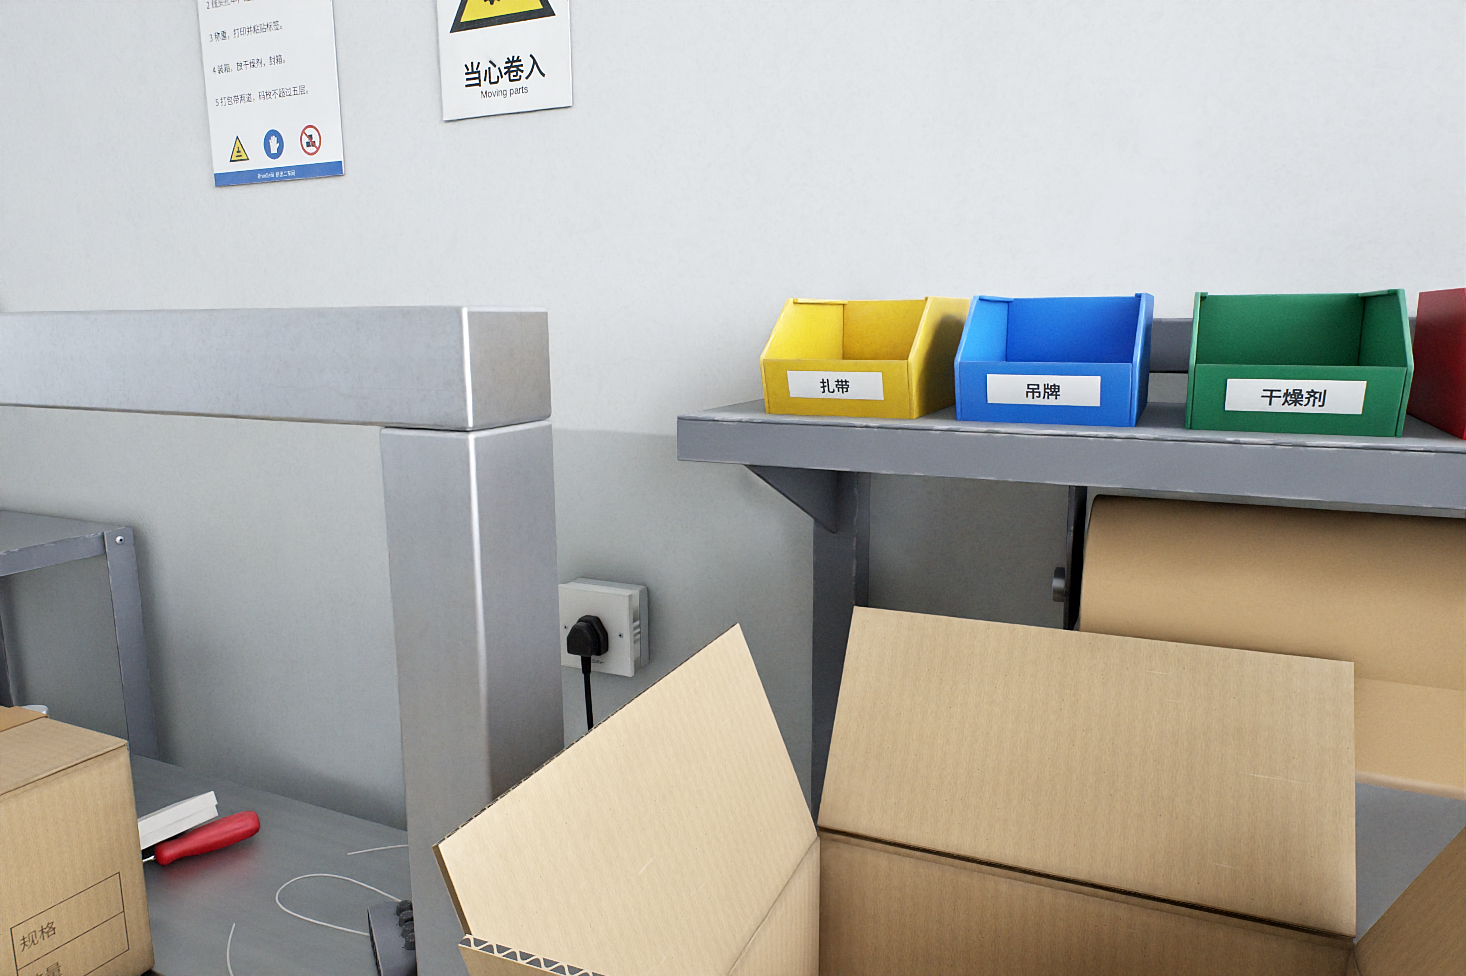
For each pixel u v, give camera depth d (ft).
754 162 2.871
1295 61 2.266
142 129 3.969
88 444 4.459
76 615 4.717
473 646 1.860
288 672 4.122
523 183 3.227
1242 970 1.628
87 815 2.605
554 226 3.202
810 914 1.872
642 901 1.376
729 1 2.825
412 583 1.901
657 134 2.990
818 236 2.824
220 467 4.097
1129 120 2.433
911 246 2.714
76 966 2.609
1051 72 2.491
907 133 2.669
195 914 3.068
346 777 4.072
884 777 1.901
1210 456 1.647
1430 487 1.521
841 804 1.908
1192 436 1.655
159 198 3.991
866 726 1.951
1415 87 2.179
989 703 1.887
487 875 1.145
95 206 4.171
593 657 3.255
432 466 1.831
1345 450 1.561
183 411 2.110
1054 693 1.853
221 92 3.733
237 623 4.212
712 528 3.130
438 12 3.250
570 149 3.130
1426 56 2.161
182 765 4.546
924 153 2.658
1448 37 2.140
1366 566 1.746
